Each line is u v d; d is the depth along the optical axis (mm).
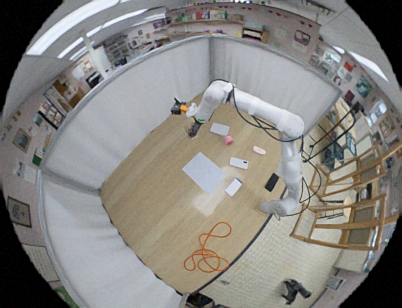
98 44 2643
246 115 1129
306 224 1154
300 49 1012
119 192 836
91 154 651
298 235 1006
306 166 1597
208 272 527
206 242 654
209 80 1336
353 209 454
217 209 761
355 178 634
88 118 508
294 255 946
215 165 911
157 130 1108
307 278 583
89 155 638
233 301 680
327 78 401
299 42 918
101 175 842
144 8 976
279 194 762
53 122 1135
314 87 563
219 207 766
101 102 538
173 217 746
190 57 872
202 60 995
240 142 990
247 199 775
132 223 716
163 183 867
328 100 521
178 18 1652
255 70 872
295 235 1049
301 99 743
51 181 306
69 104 2393
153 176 896
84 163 625
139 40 4414
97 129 609
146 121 988
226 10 1127
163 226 715
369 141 885
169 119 1162
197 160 939
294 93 757
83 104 406
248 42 646
